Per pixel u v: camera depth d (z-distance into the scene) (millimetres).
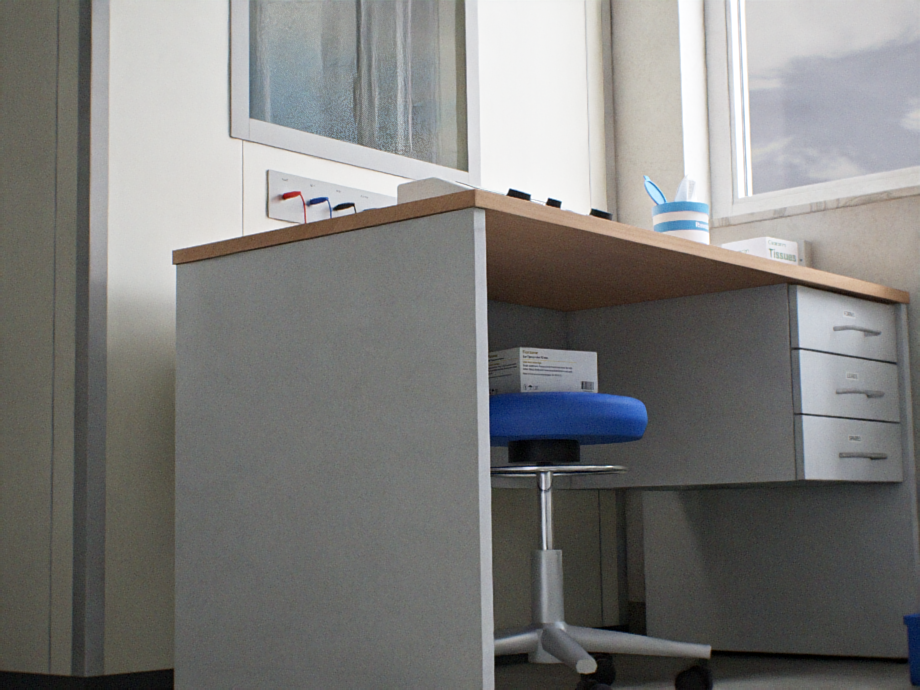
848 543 3212
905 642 3115
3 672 2613
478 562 2109
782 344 2887
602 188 3679
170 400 2648
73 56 2623
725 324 2970
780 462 2870
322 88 4266
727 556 3396
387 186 3110
